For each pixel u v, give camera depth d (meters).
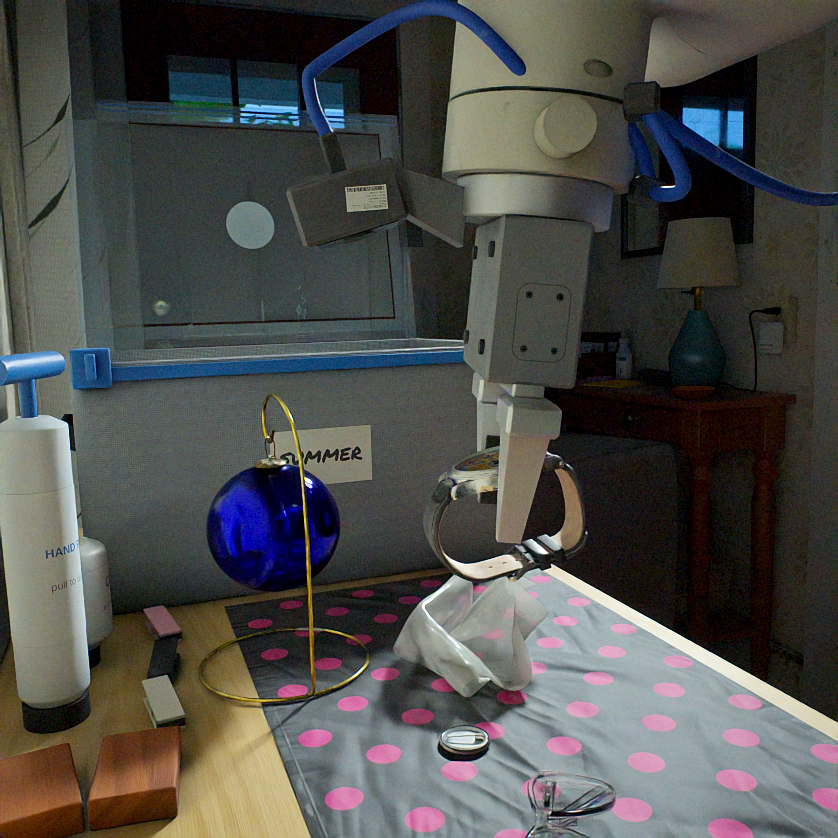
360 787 0.454
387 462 0.805
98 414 0.707
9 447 0.499
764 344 2.001
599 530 1.593
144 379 0.717
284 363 0.755
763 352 2.008
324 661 0.622
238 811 0.437
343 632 0.677
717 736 0.496
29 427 0.502
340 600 0.754
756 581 2.047
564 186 0.295
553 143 0.272
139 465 0.724
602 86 0.286
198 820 0.430
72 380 0.685
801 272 1.957
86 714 0.543
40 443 0.504
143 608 0.740
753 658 2.081
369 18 2.799
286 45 2.714
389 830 0.416
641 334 2.574
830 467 1.897
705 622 1.985
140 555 0.733
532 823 0.418
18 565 0.509
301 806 0.438
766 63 2.011
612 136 0.292
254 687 0.583
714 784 0.447
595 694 0.555
